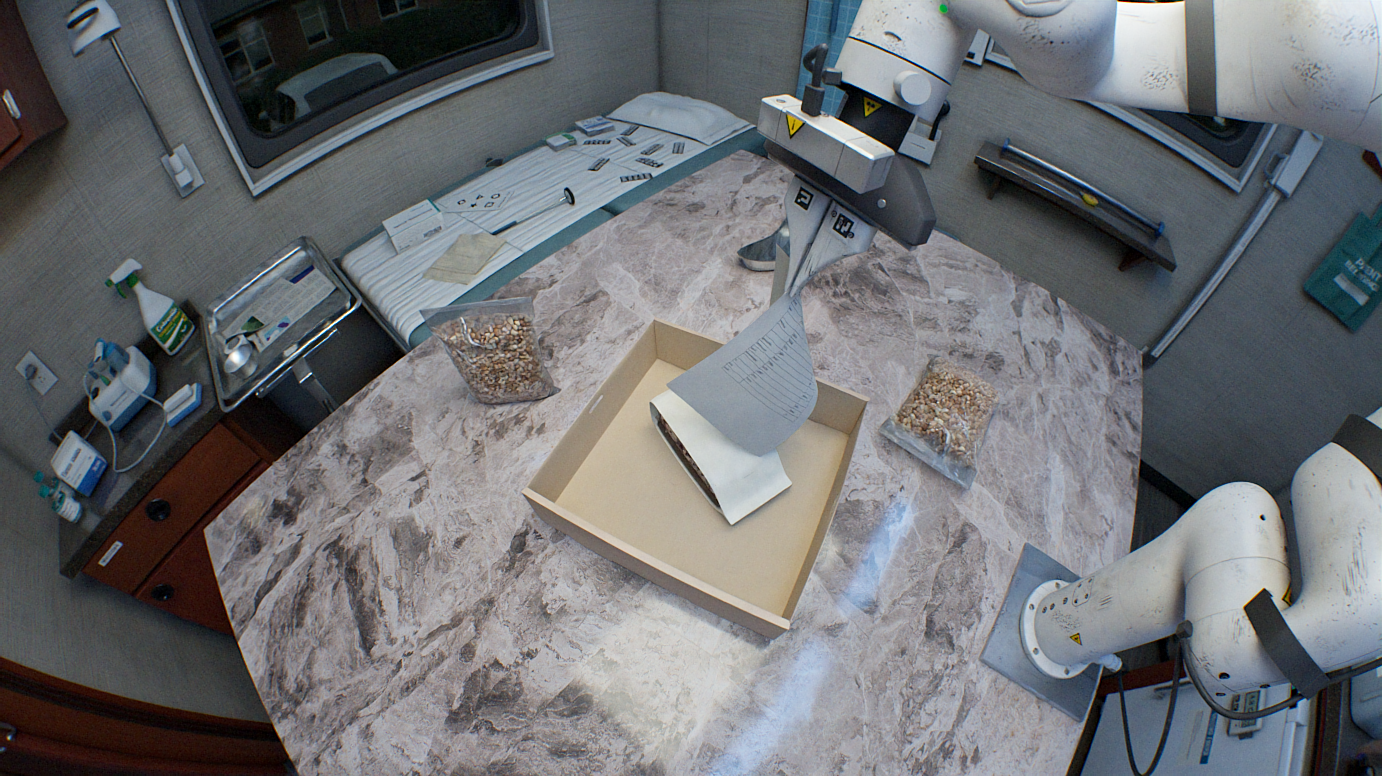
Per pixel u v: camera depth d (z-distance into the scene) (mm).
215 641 891
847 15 1057
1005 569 485
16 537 326
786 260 384
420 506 538
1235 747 386
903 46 210
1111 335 756
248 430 786
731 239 890
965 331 744
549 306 768
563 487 552
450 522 527
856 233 302
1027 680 389
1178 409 1234
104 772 371
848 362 695
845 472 496
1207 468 1220
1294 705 302
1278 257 711
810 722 395
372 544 500
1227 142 692
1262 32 81
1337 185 454
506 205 1175
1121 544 486
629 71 1674
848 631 454
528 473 574
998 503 542
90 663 382
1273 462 960
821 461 582
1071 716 355
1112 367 699
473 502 546
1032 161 1161
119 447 569
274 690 363
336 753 335
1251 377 941
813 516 535
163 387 678
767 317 383
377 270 1012
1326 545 111
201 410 643
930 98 229
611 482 563
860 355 704
